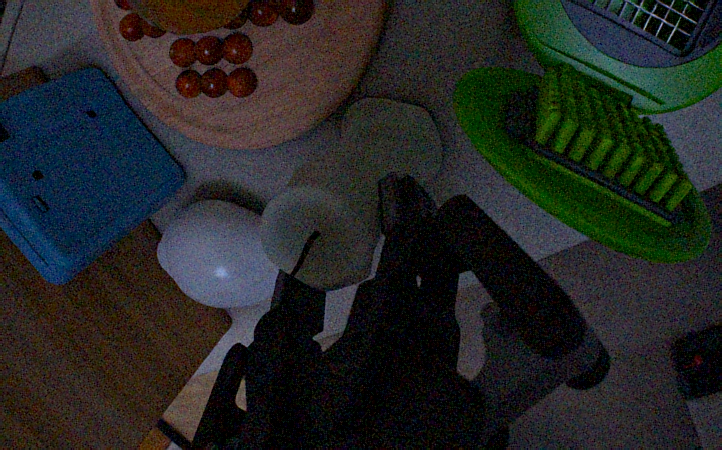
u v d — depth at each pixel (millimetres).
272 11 202
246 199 308
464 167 239
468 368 1643
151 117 298
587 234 88
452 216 115
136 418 288
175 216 281
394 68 222
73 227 229
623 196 95
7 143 214
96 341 287
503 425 82
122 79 268
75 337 275
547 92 105
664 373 1333
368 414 88
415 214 139
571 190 94
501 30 193
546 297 77
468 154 234
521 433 1766
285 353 136
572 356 74
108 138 271
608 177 96
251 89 232
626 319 1277
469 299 1456
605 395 1483
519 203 239
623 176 96
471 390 81
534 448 1799
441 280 132
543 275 81
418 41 210
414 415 82
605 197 97
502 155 96
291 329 155
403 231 126
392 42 215
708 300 1131
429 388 84
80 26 274
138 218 274
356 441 87
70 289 284
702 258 1074
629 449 1605
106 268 313
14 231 218
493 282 89
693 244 93
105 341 292
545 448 1774
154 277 346
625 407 1482
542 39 133
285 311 160
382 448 82
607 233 86
